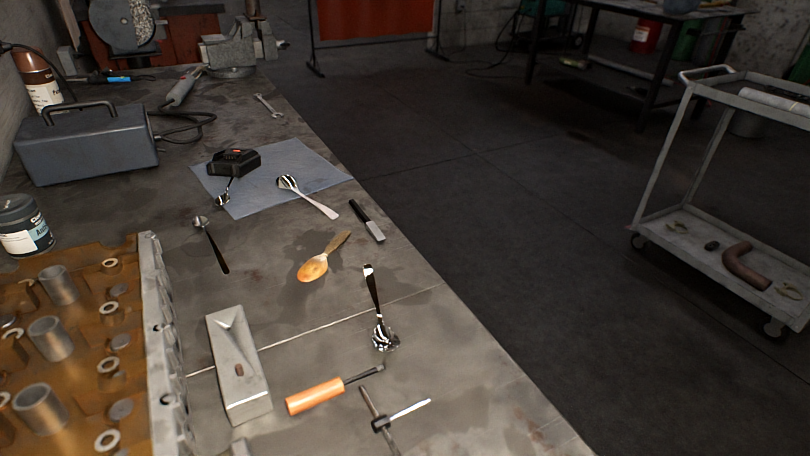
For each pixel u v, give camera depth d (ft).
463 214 8.141
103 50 8.086
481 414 1.777
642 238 7.188
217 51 5.065
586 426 4.811
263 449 1.638
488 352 2.030
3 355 1.515
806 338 5.926
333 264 2.503
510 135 11.128
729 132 11.687
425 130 11.235
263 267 2.466
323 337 2.074
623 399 5.095
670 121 12.211
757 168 10.010
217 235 2.693
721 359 5.601
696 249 6.734
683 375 5.387
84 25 7.771
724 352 5.694
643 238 7.171
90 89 4.722
